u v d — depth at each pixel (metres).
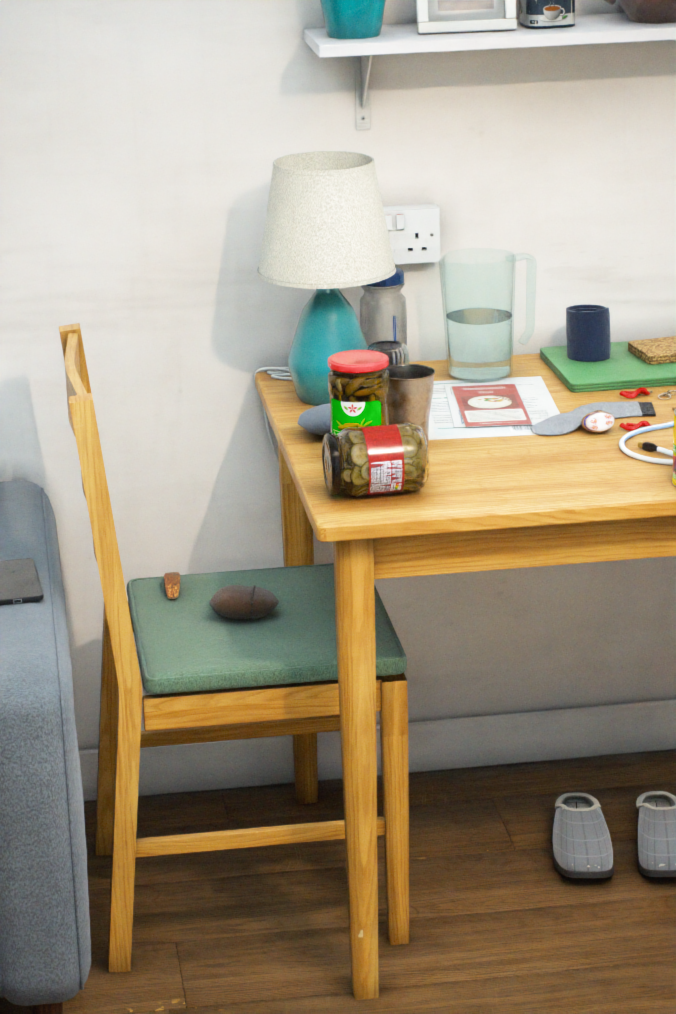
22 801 3.187
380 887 3.830
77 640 4.058
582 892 3.797
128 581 4.037
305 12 3.775
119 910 3.573
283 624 3.627
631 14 3.735
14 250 3.831
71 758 3.209
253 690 3.499
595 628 4.186
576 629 4.182
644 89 3.891
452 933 3.687
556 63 3.857
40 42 3.732
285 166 3.713
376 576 3.313
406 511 3.275
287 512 3.933
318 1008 3.495
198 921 3.744
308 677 3.493
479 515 3.257
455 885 3.829
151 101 3.786
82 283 3.863
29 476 3.954
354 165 3.725
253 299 3.912
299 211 3.608
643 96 3.894
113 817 3.551
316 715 3.525
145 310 3.892
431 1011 3.478
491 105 3.864
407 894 3.634
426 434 3.528
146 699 3.480
